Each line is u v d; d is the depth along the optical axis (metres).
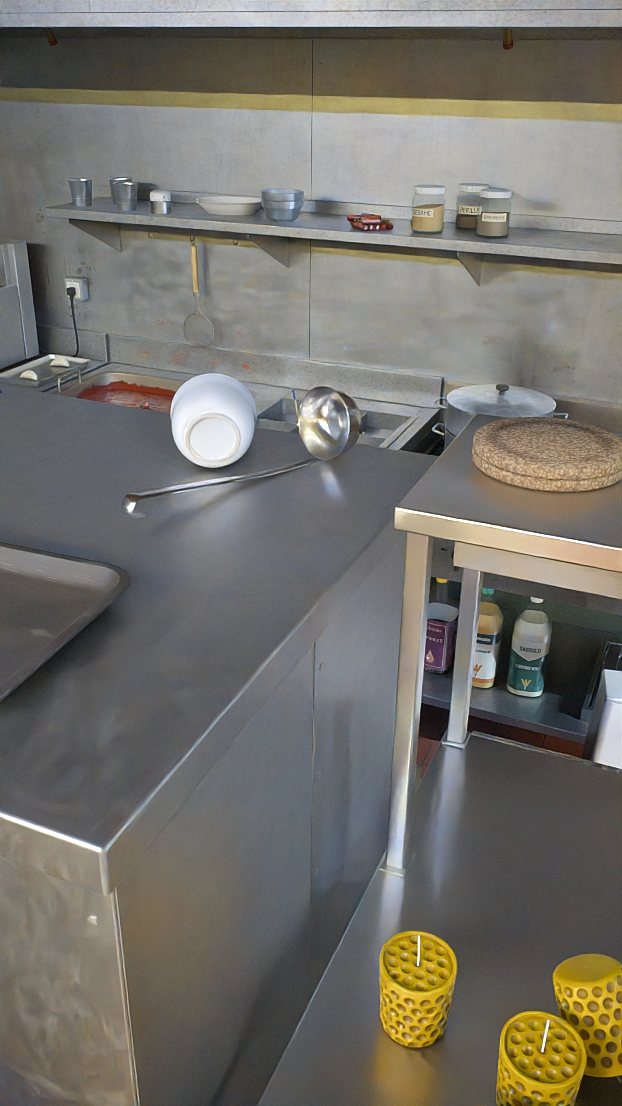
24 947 0.664
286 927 0.943
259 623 0.795
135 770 0.628
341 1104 0.828
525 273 2.725
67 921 0.630
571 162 2.559
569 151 2.550
